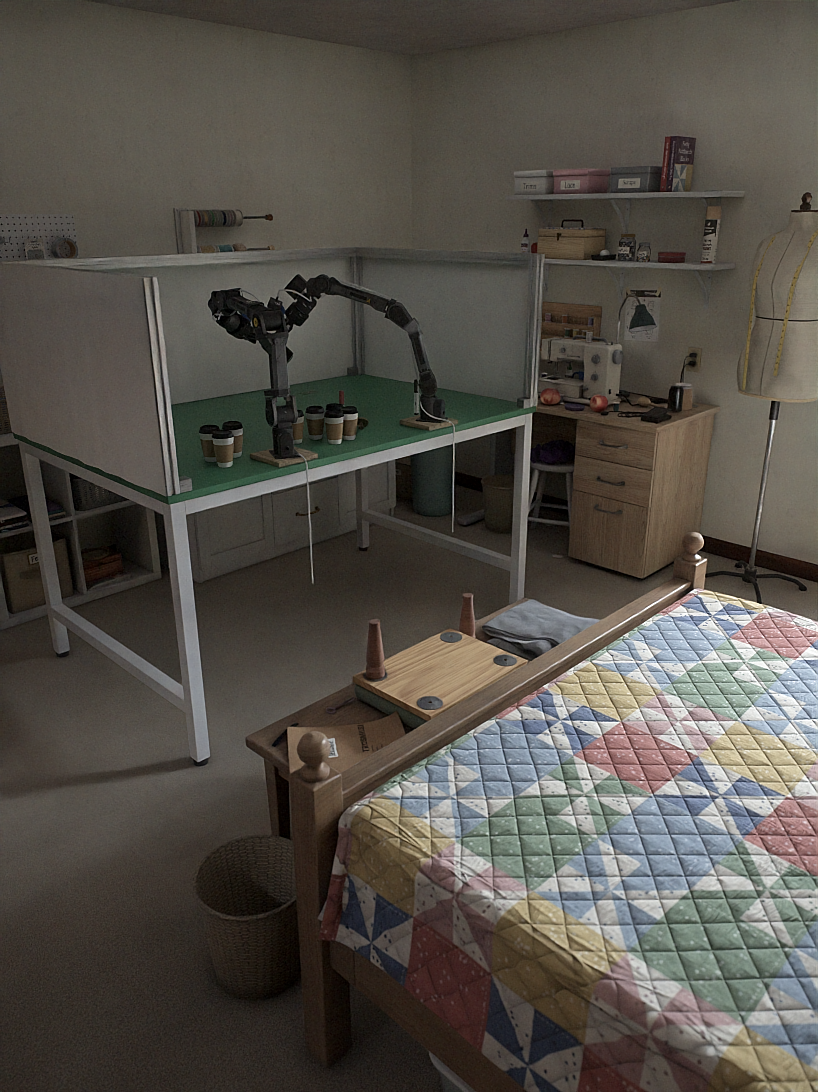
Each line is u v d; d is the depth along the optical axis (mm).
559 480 4933
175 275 3384
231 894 2033
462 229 4952
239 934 1818
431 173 5004
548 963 1263
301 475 2707
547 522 4376
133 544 4147
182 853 2352
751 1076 1088
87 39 3637
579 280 4510
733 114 3774
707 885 1401
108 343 2386
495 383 3593
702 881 1409
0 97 3457
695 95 3865
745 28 3654
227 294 2786
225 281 3541
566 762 1712
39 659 3373
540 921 1321
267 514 4214
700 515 4301
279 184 4478
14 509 3608
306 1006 1752
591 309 4493
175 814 2504
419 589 3979
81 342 2505
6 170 3536
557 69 4293
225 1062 1778
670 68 3910
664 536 4068
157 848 2371
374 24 4058
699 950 1279
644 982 1219
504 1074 1373
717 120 3826
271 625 3640
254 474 2575
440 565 4247
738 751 1745
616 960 1256
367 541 4423
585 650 2137
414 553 4397
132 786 2627
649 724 1837
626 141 4140
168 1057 1790
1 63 3430
